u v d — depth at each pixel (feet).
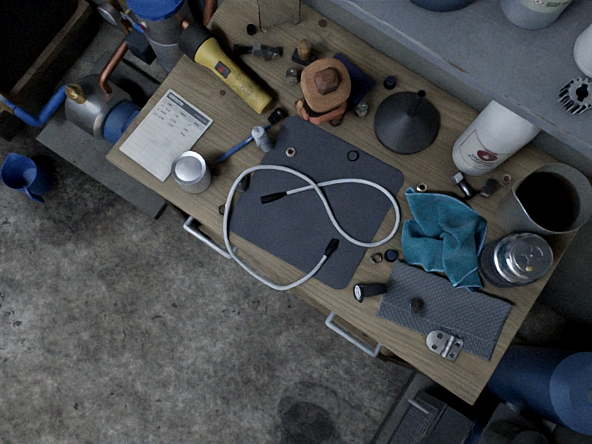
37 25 5.575
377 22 1.982
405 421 5.276
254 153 3.308
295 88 3.383
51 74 6.239
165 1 3.850
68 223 6.149
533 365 4.587
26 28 5.470
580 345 5.963
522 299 3.167
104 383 5.851
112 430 5.770
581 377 4.116
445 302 3.151
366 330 3.128
